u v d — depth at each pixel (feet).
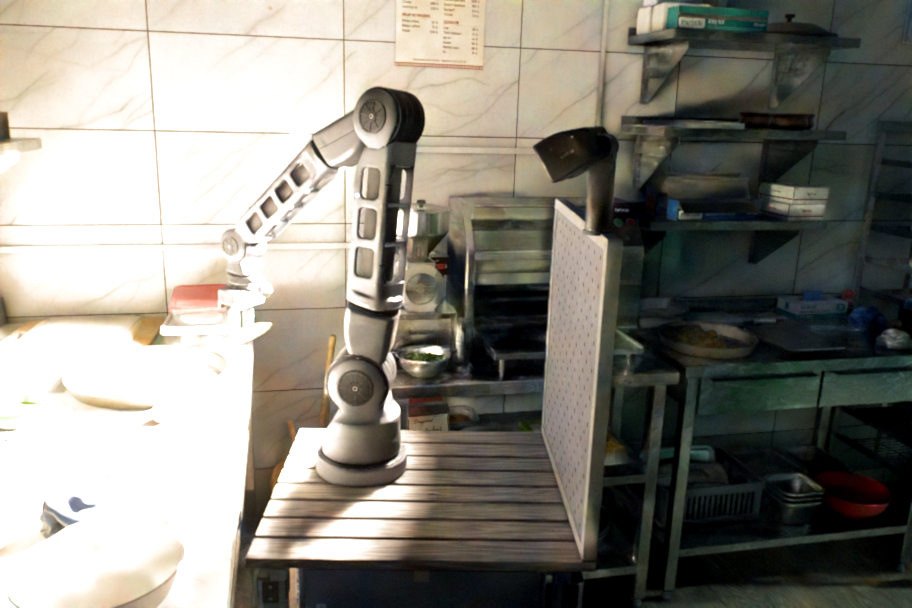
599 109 8.976
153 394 6.297
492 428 8.261
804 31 8.171
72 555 3.658
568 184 9.161
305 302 8.830
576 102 8.926
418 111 4.969
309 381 9.080
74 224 8.091
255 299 6.044
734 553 9.600
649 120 8.814
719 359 8.035
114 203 8.118
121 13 7.684
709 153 9.453
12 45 7.549
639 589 8.390
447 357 7.463
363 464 5.295
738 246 9.868
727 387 8.063
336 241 8.730
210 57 7.963
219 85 8.050
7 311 8.159
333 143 5.119
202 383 6.570
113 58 7.771
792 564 9.400
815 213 8.874
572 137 3.973
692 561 9.404
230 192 8.345
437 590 5.639
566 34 8.701
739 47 8.728
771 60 9.319
